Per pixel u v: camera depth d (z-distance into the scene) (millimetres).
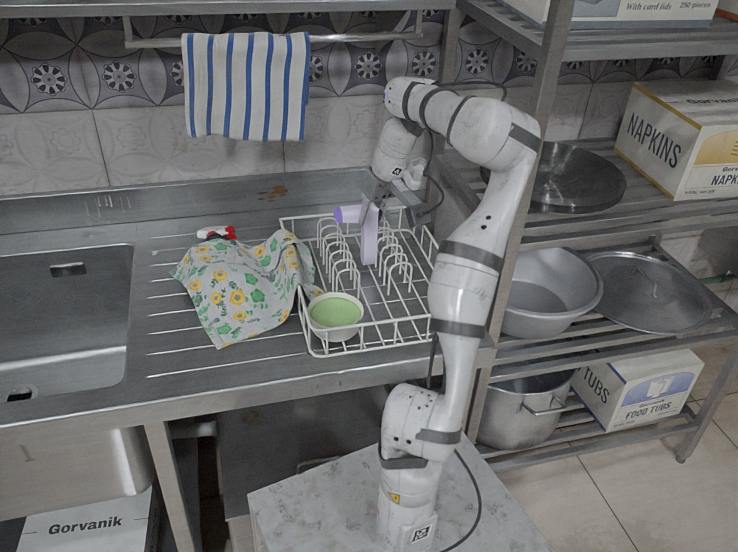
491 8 1322
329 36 1203
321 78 1536
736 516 1987
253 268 1389
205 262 1368
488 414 1838
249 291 1339
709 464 2149
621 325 1791
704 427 2030
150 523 1547
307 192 1684
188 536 1418
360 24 1482
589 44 1160
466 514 1061
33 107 1401
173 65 1426
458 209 1891
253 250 1474
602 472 2102
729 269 2140
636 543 1895
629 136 1682
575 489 2043
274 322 1297
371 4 1174
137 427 1245
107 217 1575
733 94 1599
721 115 1471
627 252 2079
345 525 1034
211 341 1250
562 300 1859
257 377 1175
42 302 1558
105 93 1424
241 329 1277
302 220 1645
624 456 2161
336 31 1477
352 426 1751
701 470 2127
